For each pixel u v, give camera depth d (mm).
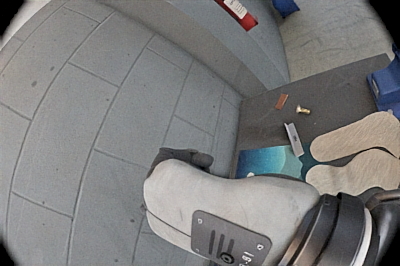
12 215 168
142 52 463
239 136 658
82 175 318
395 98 155
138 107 439
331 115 347
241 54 574
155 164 102
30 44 222
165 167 87
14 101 206
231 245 57
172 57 538
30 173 228
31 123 242
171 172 82
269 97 589
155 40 500
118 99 403
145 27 477
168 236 85
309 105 423
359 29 750
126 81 422
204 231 66
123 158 394
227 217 61
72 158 308
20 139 218
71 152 308
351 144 270
